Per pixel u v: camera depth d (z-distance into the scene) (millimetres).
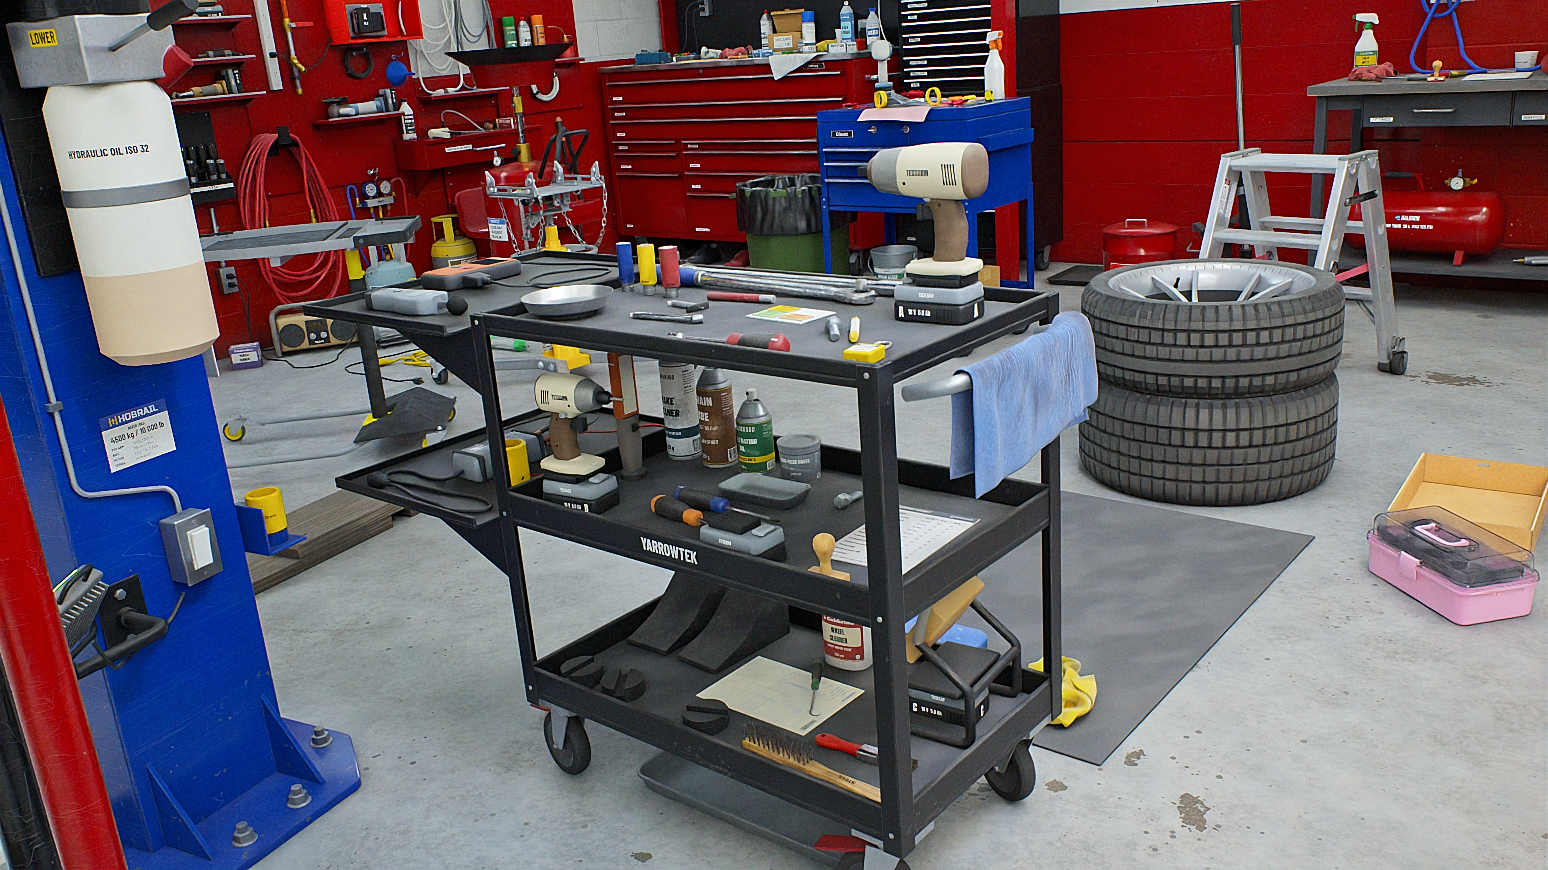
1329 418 3312
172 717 2161
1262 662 2521
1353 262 5206
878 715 1702
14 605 1003
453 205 6725
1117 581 2910
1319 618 2679
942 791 1816
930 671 2026
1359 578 2846
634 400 2247
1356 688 2402
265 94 5737
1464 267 4961
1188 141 6041
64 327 1939
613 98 7308
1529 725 2241
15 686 1025
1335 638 2592
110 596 2036
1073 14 6215
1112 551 3072
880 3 6733
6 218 1838
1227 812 2067
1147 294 3644
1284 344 3150
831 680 2191
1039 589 2901
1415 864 1911
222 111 5740
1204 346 3168
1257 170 4103
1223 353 3155
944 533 1921
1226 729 2301
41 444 1935
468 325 2059
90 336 1977
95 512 2008
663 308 2063
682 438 2341
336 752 2422
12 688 1028
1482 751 2176
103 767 2139
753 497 2089
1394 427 3793
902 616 1662
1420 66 5311
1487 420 3791
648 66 7034
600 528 1984
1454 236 4948
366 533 3530
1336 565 2919
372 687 2701
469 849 2125
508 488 2145
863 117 4863
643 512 2109
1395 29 5333
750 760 1906
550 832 2154
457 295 2324
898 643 1664
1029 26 5939
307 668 2809
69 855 1071
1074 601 2829
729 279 2149
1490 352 4470
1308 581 2851
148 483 2086
